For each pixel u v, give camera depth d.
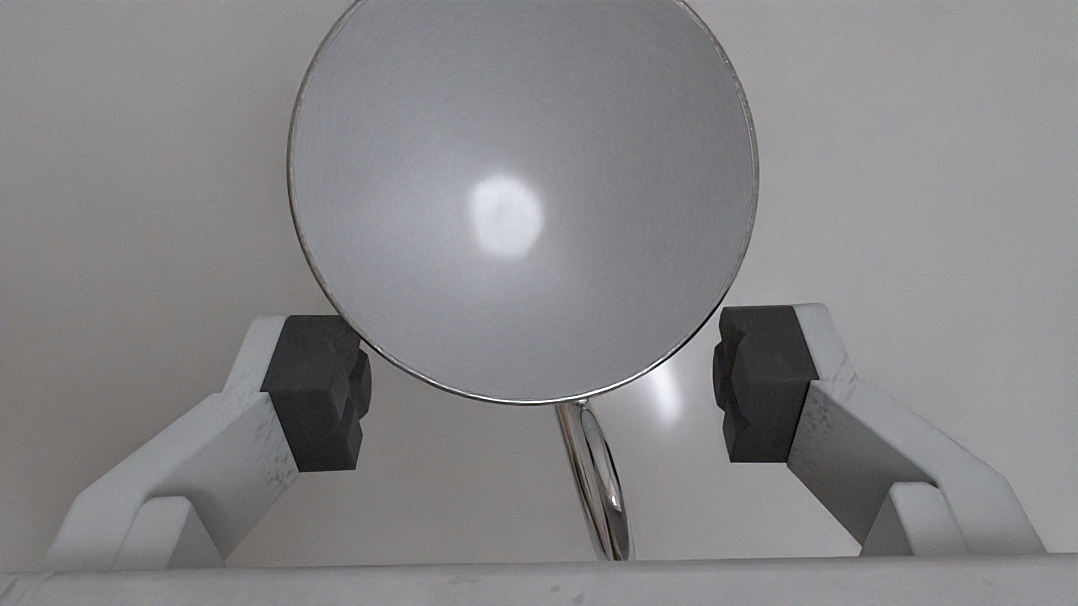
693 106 0.130
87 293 0.309
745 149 0.119
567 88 0.152
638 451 0.340
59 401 0.311
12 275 0.306
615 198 0.161
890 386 0.350
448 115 0.156
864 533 0.101
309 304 0.319
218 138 0.310
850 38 0.336
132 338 0.312
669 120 0.139
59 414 0.312
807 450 0.106
